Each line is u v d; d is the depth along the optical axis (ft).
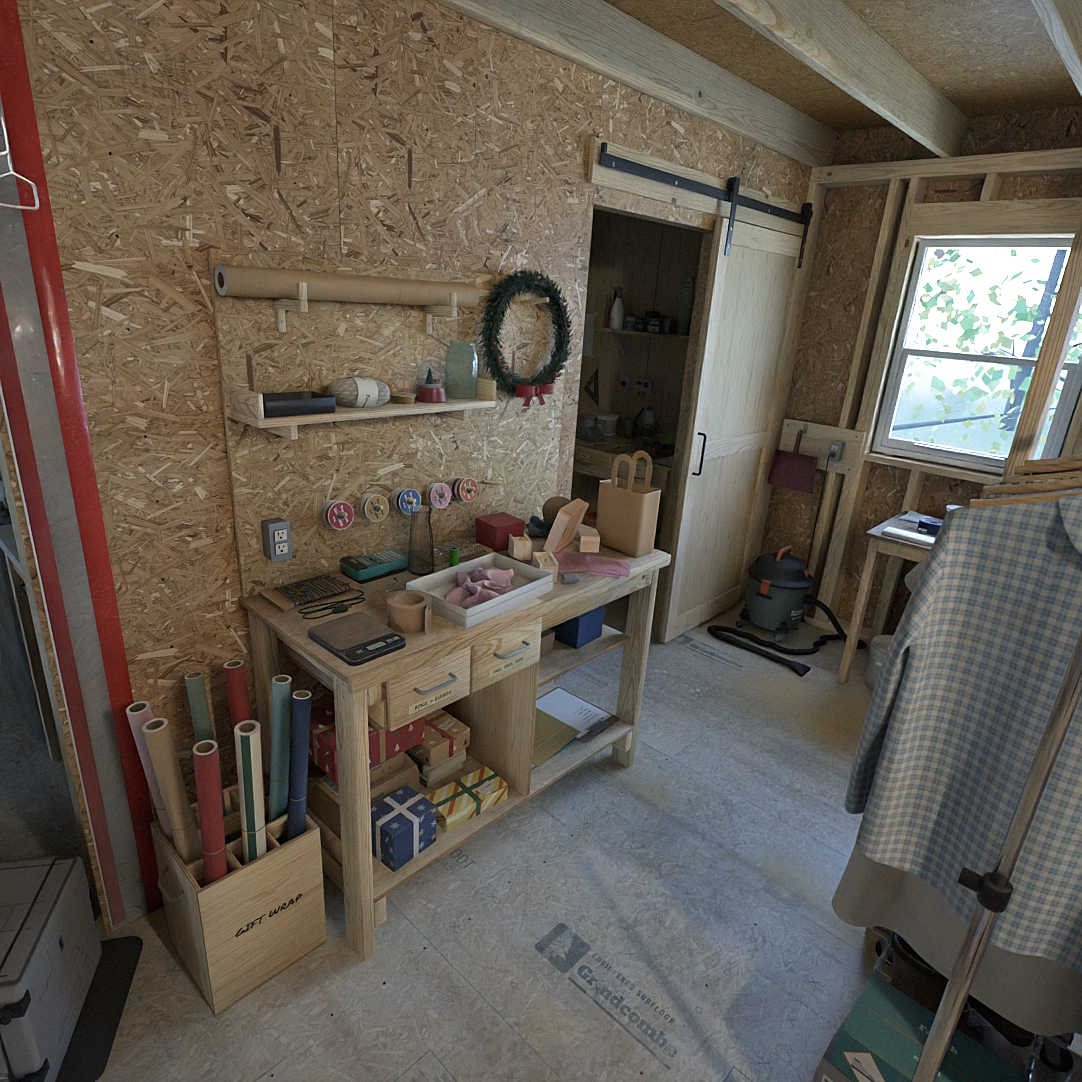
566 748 8.046
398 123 5.988
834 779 8.841
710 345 10.371
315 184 5.614
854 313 11.976
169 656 5.822
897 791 3.939
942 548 3.527
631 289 14.411
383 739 6.434
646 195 8.552
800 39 6.414
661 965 6.195
